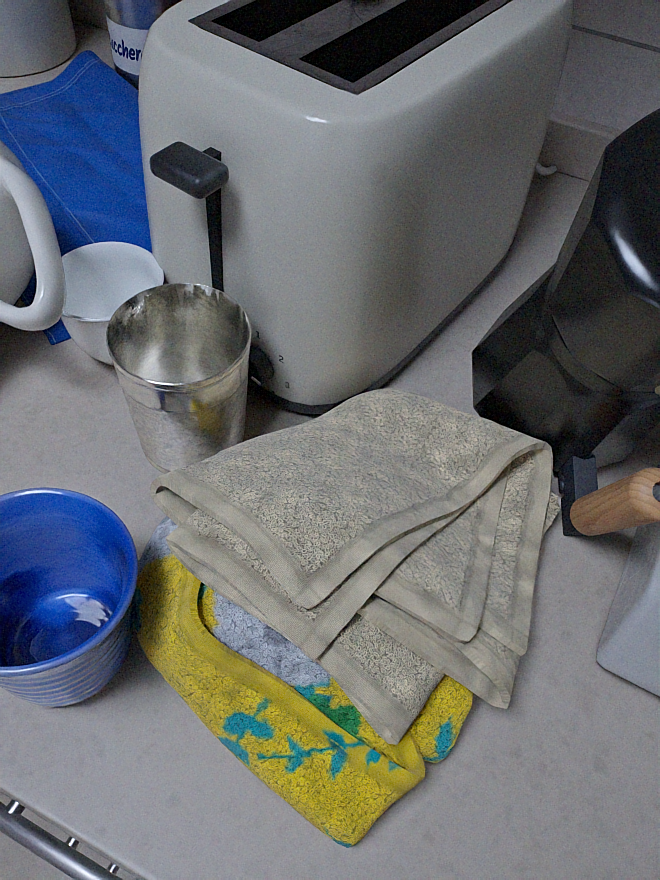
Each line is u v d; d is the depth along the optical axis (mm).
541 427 395
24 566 342
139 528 405
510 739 348
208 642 308
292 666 322
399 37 405
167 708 347
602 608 392
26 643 350
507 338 399
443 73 345
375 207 347
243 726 319
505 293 541
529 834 323
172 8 370
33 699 314
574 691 364
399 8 390
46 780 325
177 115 353
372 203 345
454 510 373
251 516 314
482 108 373
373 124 321
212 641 309
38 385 462
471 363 496
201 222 387
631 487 326
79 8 748
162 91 353
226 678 315
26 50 671
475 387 440
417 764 312
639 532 395
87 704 346
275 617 304
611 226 271
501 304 534
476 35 372
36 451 431
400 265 392
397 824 323
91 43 735
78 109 649
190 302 403
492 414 427
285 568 306
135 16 613
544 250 575
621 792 336
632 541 418
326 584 306
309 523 316
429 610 317
